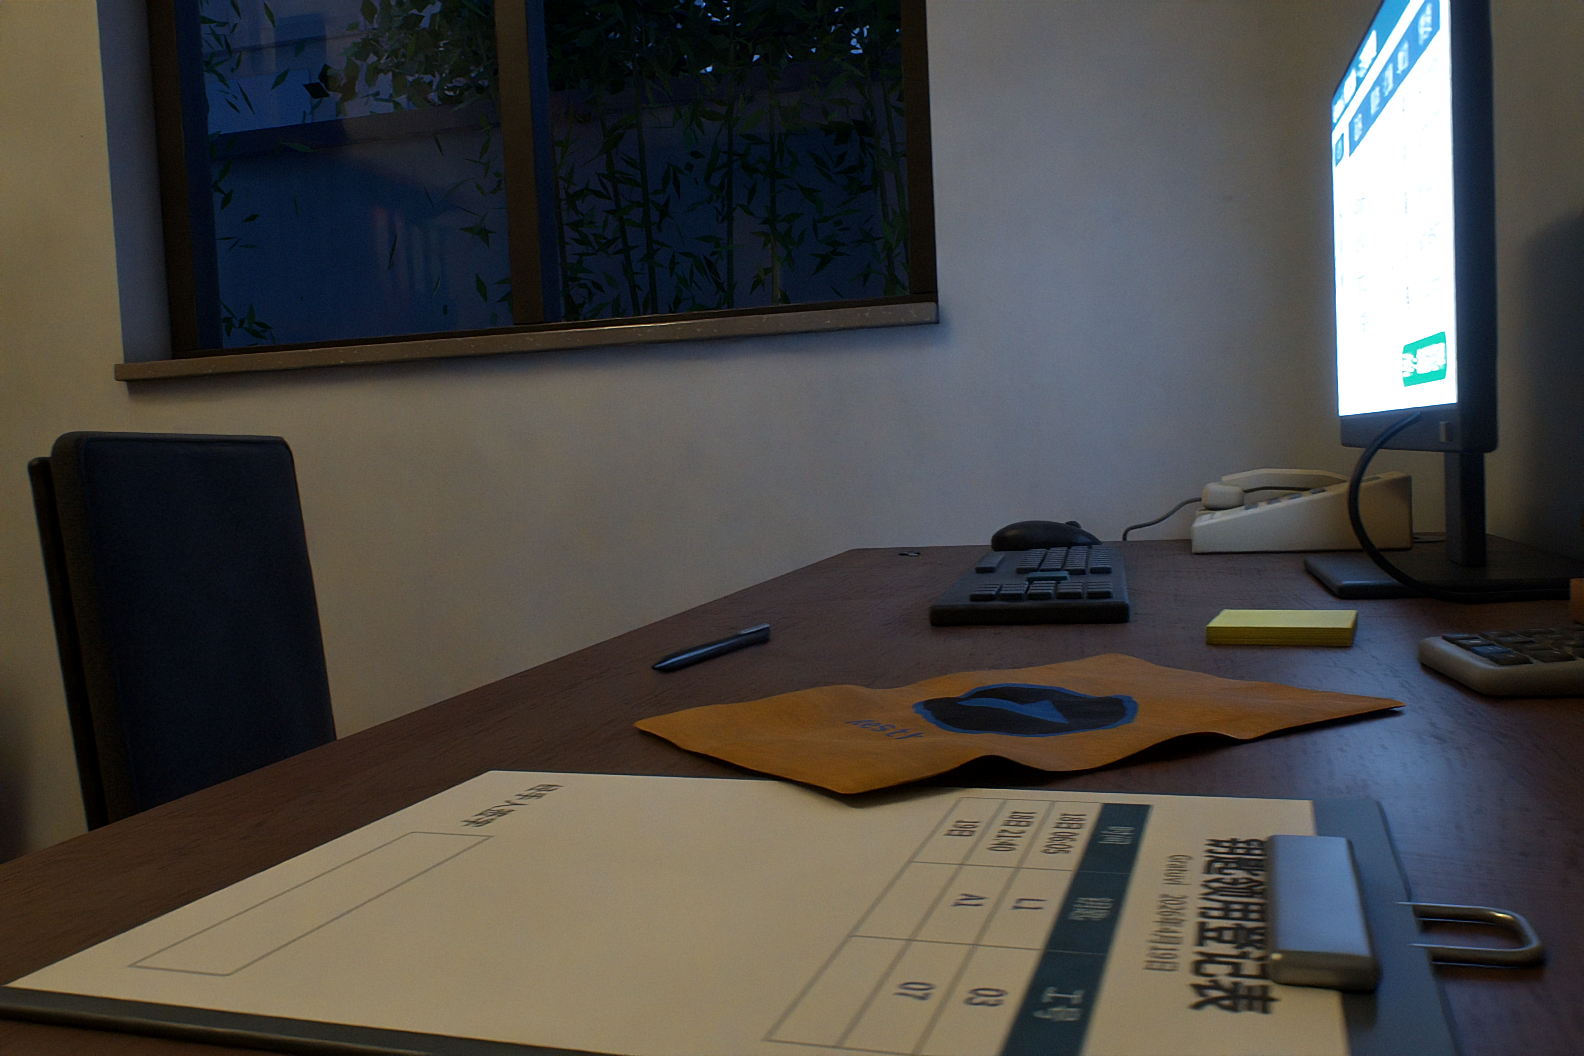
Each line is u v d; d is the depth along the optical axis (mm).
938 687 643
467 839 416
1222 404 1577
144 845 442
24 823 2071
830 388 1697
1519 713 542
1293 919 295
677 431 1754
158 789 1154
